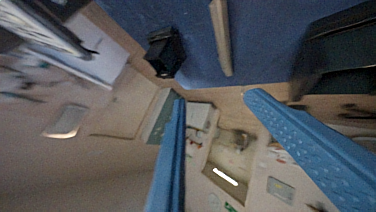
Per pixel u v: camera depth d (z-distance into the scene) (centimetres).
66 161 148.7
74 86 142.4
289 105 126.3
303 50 12.1
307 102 112.4
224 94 170.3
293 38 14.0
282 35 14.1
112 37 133.9
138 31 23.8
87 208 132.4
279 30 13.7
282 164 139.1
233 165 515.6
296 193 121.4
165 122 240.4
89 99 157.2
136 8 18.5
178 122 6.1
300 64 12.7
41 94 122.1
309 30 11.6
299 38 13.7
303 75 11.8
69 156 150.3
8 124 109.2
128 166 227.9
